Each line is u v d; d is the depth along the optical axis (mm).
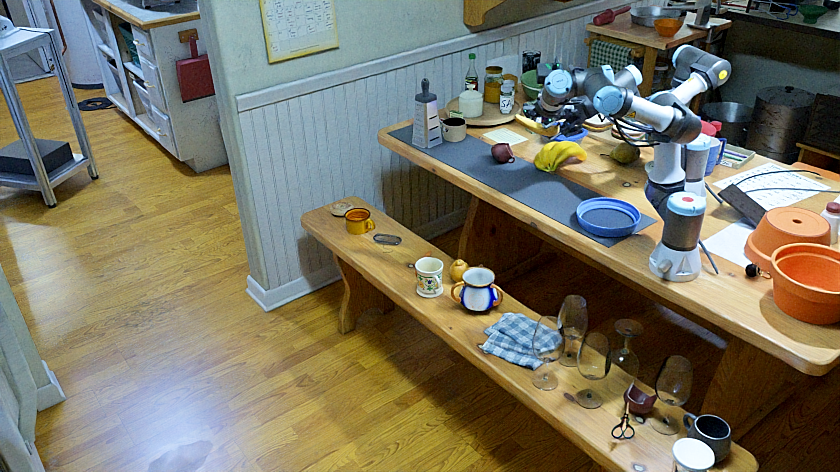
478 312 2182
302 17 2507
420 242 2540
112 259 3339
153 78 3802
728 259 1859
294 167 2756
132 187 3975
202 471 2251
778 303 1671
